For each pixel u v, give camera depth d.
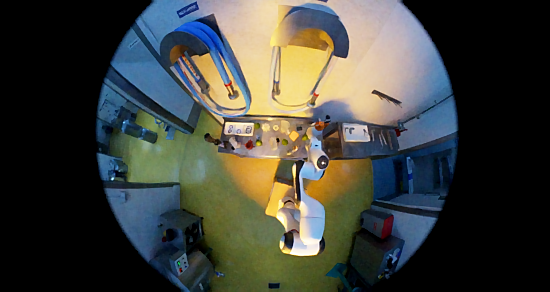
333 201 1.483
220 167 1.647
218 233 1.202
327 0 0.161
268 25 0.295
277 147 0.930
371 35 0.228
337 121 1.119
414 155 1.387
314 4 0.190
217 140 0.805
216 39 0.280
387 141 0.951
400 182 1.375
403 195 1.051
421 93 0.342
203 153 1.713
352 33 0.260
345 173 1.660
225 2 0.174
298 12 0.160
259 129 1.058
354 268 0.672
